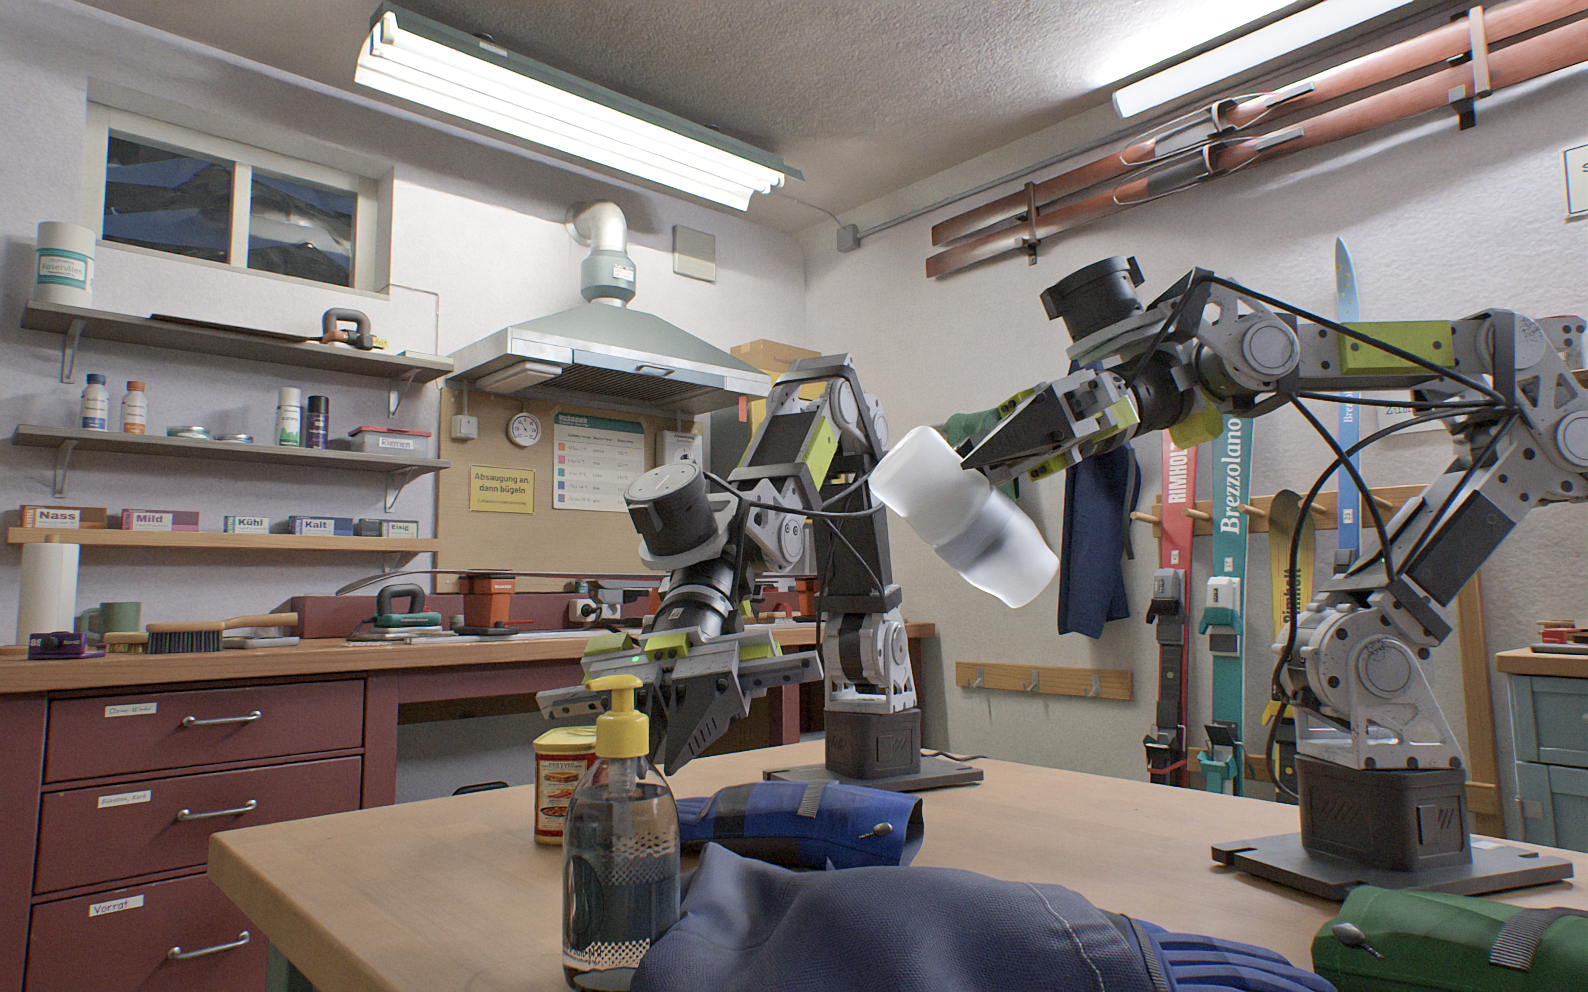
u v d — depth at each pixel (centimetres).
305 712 188.5
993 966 42.1
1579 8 194.3
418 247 270.1
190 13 225.2
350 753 193.3
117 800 167.3
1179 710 232.6
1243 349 69.0
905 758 100.0
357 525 252.9
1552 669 161.4
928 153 300.7
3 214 209.0
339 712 192.7
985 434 71.4
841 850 68.5
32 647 167.8
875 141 292.4
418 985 50.8
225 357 235.1
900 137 289.9
